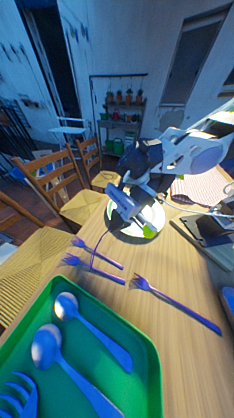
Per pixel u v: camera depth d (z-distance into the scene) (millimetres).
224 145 123
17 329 185
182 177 200
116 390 168
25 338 196
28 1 1785
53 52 3227
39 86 2448
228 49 1383
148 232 178
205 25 1365
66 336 197
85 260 289
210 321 221
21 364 181
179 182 540
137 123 1881
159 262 293
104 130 2537
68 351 187
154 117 2007
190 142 121
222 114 147
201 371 185
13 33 2070
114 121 1961
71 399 164
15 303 424
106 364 180
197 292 251
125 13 1478
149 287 248
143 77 1729
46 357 181
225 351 200
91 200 882
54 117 2818
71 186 1740
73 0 1590
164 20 1407
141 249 318
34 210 1321
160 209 421
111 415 158
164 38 1469
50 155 618
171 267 285
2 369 179
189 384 177
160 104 1882
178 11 1354
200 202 474
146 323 212
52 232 647
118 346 189
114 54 1700
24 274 492
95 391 164
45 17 2855
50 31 3052
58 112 2760
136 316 218
